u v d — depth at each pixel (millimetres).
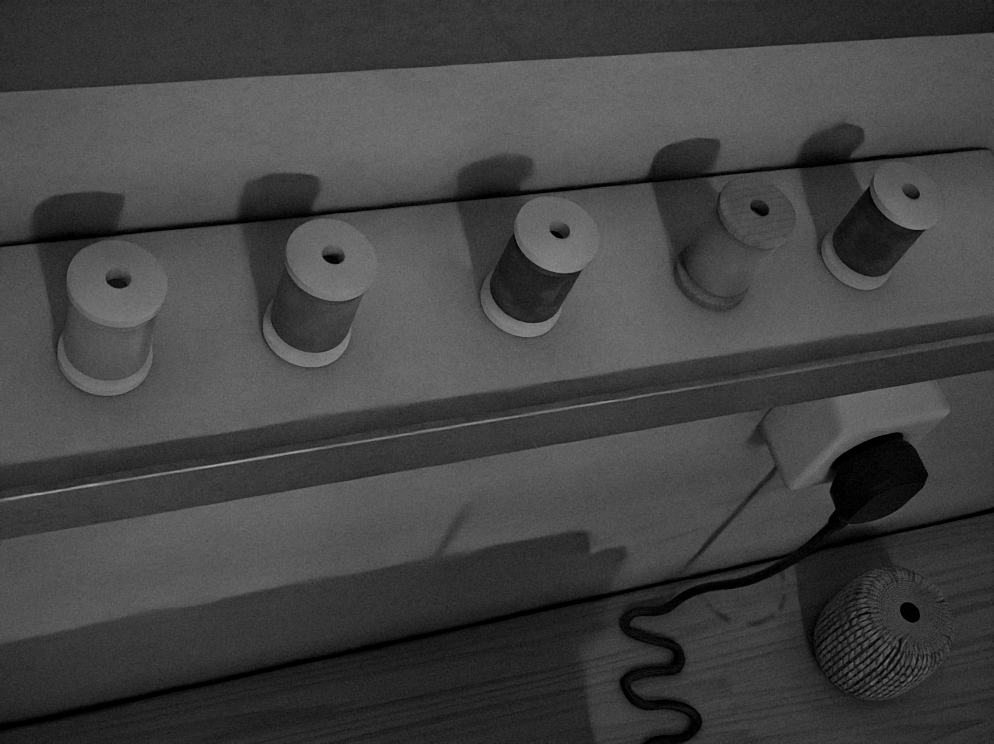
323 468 495
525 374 529
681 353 554
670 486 899
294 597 857
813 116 596
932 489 1075
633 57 525
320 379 505
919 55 583
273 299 510
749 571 1072
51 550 707
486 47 338
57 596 753
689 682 1015
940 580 1116
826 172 622
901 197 563
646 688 1004
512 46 340
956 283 611
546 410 515
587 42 348
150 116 471
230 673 931
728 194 539
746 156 605
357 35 320
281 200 530
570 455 810
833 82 579
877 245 574
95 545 717
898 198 563
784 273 587
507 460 788
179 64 311
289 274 474
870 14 375
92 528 701
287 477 493
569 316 547
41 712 884
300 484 500
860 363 567
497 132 537
